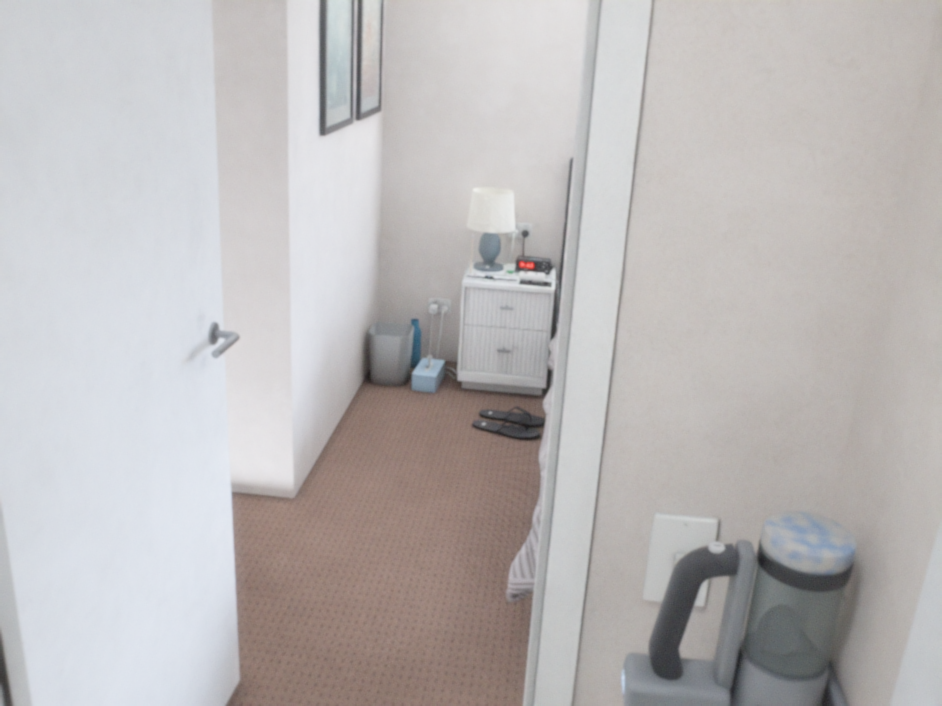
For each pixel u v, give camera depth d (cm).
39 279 132.1
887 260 90.7
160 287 171.0
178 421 184.9
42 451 137.1
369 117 403.5
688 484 101.6
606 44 85.8
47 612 142.5
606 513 103.9
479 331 423.4
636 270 94.1
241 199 295.4
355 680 241.7
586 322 95.3
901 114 86.1
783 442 98.7
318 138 322.1
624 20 84.9
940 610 67.7
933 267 79.4
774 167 89.1
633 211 92.1
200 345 192.1
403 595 278.8
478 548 306.1
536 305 416.3
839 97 86.3
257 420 322.1
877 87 85.6
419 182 442.9
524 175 436.3
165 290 173.2
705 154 89.4
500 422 403.8
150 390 171.1
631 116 87.8
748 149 88.8
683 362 96.9
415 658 251.4
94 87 141.4
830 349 94.6
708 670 95.1
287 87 281.7
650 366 97.4
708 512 102.5
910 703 71.3
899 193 88.6
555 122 426.4
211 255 193.2
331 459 361.6
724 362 96.4
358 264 407.8
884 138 87.1
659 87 87.8
